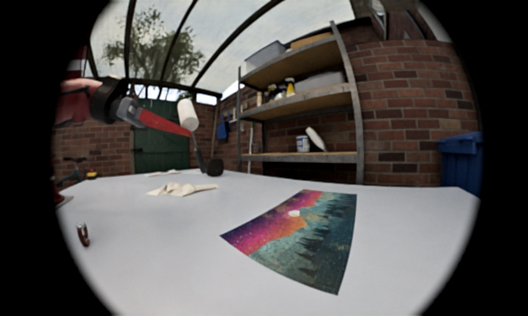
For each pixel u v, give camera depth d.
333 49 0.648
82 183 0.268
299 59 0.819
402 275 0.057
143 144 1.293
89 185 0.285
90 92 0.078
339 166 0.917
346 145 0.872
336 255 0.138
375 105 0.694
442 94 0.283
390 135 0.643
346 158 0.577
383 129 0.679
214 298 0.080
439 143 0.322
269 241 0.192
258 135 1.461
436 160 0.390
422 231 0.100
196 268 0.119
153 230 0.177
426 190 0.230
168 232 0.185
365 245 0.139
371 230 0.170
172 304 0.055
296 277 0.113
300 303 0.076
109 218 0.148
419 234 0.099
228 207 0.339
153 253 0.119
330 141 0.956
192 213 0.284
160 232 0.178
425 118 0.436
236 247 0.175
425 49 0.270
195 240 0.180
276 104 0.839
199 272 0.113
